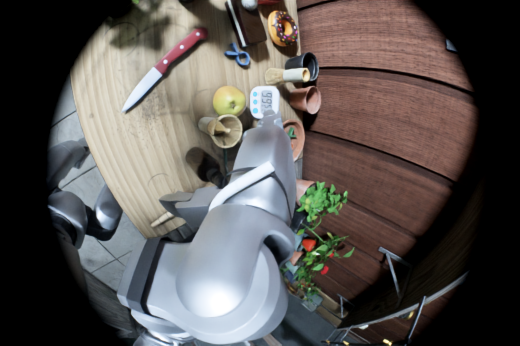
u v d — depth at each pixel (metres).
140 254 0.057
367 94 0.331
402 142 0.307
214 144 0.329
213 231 0.064
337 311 0.917
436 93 0.186
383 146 0.356
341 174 0.511
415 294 0.221
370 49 0.261
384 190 0.398
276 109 0.330
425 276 0.231
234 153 0.375
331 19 0.281
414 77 0.218
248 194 0.086
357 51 0.289
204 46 0.225
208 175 0.226
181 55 0.206
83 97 0.111
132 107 0.186
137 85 0.177
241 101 0.263
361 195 0.474
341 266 0.715
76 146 0.249
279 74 0.318
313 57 0.340
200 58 0.232
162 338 0.091
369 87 0.317
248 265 0.053
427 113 0.225
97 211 0.238
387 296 0.393
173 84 0.222
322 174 0.581
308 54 0.332
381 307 0.367
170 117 0.243
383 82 0.282
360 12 0.215
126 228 0.814
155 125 0.228
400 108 0.277
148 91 0.195
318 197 0.470
